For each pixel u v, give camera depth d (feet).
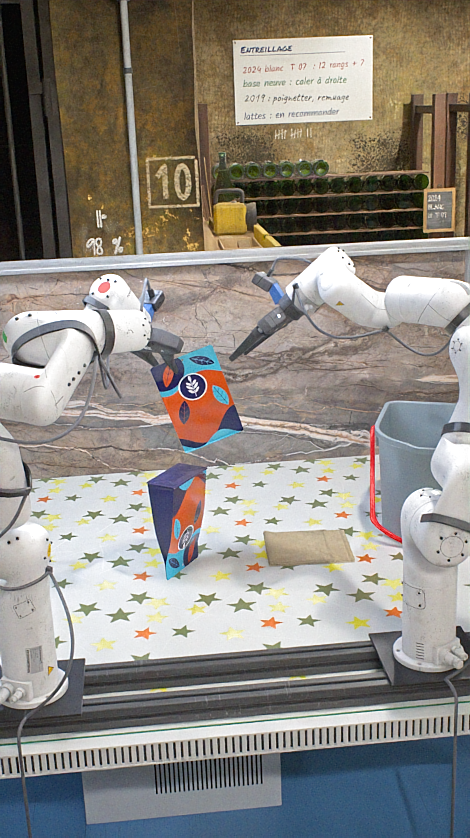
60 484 9.330
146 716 5.671
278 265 9.109
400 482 7.640
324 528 8.154
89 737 5.612
